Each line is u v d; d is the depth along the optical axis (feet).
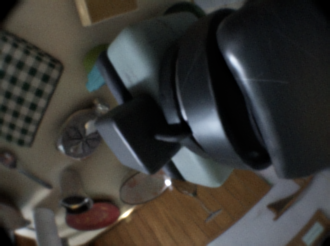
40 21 0.617
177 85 0.194
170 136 0.203
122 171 1.518
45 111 0.902
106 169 1.410
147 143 0.244
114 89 0.330
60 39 0.747
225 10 0.171
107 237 3.714
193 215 3.223
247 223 2.674
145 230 3.454
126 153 0.260
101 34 0.860
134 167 0.279
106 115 0.273
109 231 3.803
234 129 0.183
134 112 0.235
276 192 2.725
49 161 1.081
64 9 0.658
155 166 0.250
